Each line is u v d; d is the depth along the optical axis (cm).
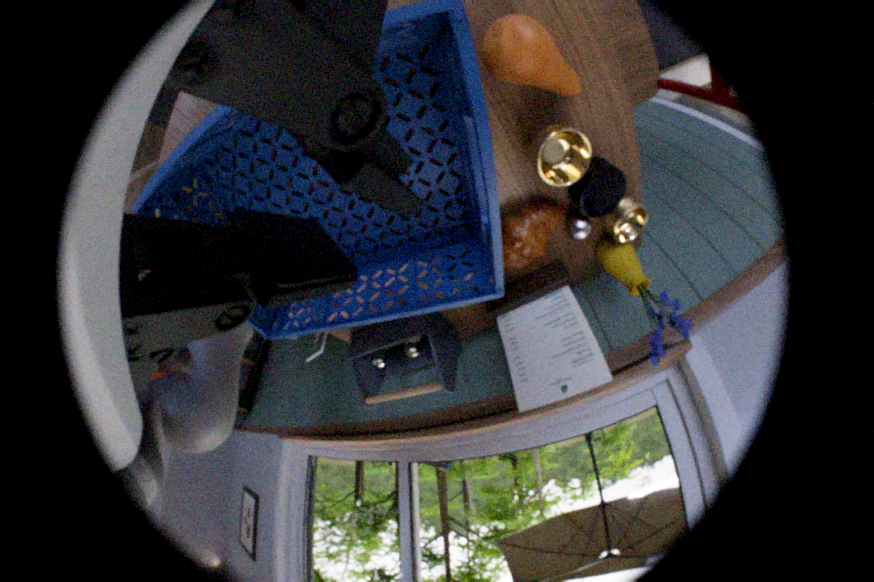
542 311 37.9
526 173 26.7
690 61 38.8
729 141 26.3
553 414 39.3
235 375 40.0
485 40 13.7
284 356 144.8
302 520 65.7
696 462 17.2
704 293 26.7
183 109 15.5
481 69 17.8
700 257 29.4
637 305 36.6
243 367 158.4
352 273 7.7
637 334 34.2
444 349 42.5
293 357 132.6
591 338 30.1
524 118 21.5
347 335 53.8
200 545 55.4
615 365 34.5
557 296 37.5
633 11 18.7
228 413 33.7
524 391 32.4
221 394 33.7
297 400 102.4
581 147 20.2
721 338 21.4
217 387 33.6
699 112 35.5
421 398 59.9
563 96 19.1
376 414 66.4
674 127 42.7
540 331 36.3
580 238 29.6
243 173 23.9
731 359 18.5
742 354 17.0
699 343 24.3
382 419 63.6
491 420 40.7
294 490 75.2
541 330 36.2
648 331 32.8
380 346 44.3
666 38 36.2
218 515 83.0
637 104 36.6
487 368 53.0
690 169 35.9
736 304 20.8
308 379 105.6
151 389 23.6
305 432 83.7
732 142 25.5
